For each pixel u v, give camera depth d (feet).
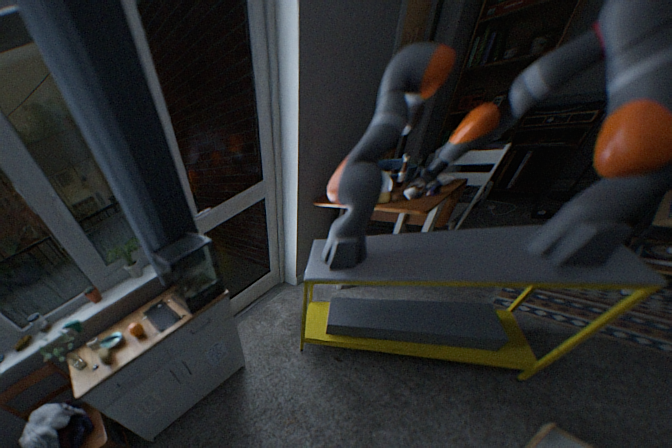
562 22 4.783
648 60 1.736
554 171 6.404
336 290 6.580
